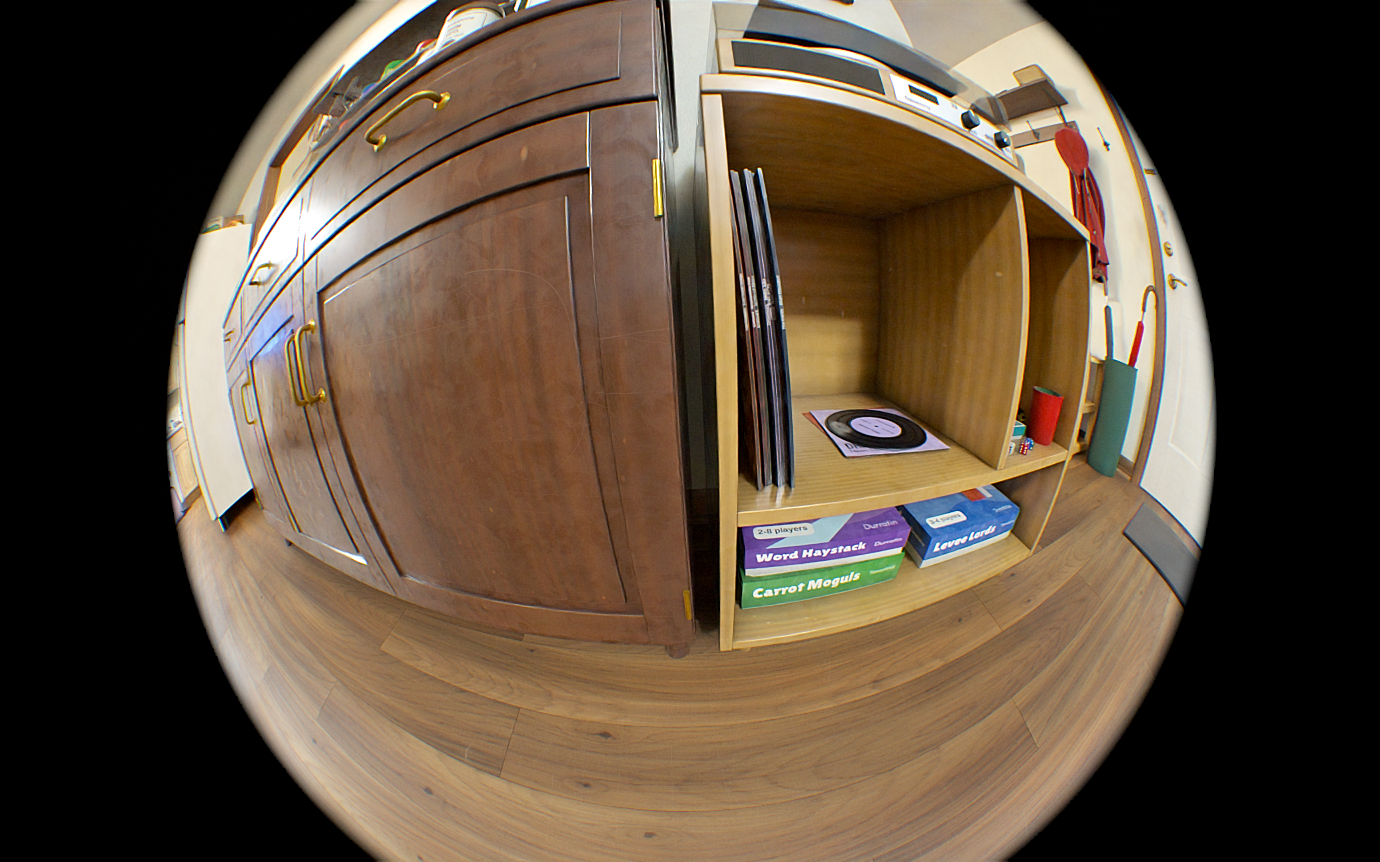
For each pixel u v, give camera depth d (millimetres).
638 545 300
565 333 237
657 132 184
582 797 214
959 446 391
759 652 444
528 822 156
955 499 501
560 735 301
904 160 252
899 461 374
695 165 348
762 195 248
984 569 395
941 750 196
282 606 248
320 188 139
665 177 214
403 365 238
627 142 186
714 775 257
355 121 117
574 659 434
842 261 577
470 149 179
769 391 329
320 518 318
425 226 200
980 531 427
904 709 286
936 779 157
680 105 489
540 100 165
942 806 111
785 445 340
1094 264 510
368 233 186
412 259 205
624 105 174
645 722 337
